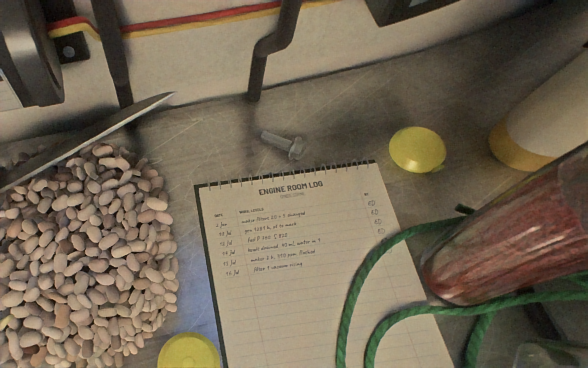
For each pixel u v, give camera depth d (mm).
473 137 400
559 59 426
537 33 438
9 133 412
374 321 326
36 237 245
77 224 254
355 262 344
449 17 417
